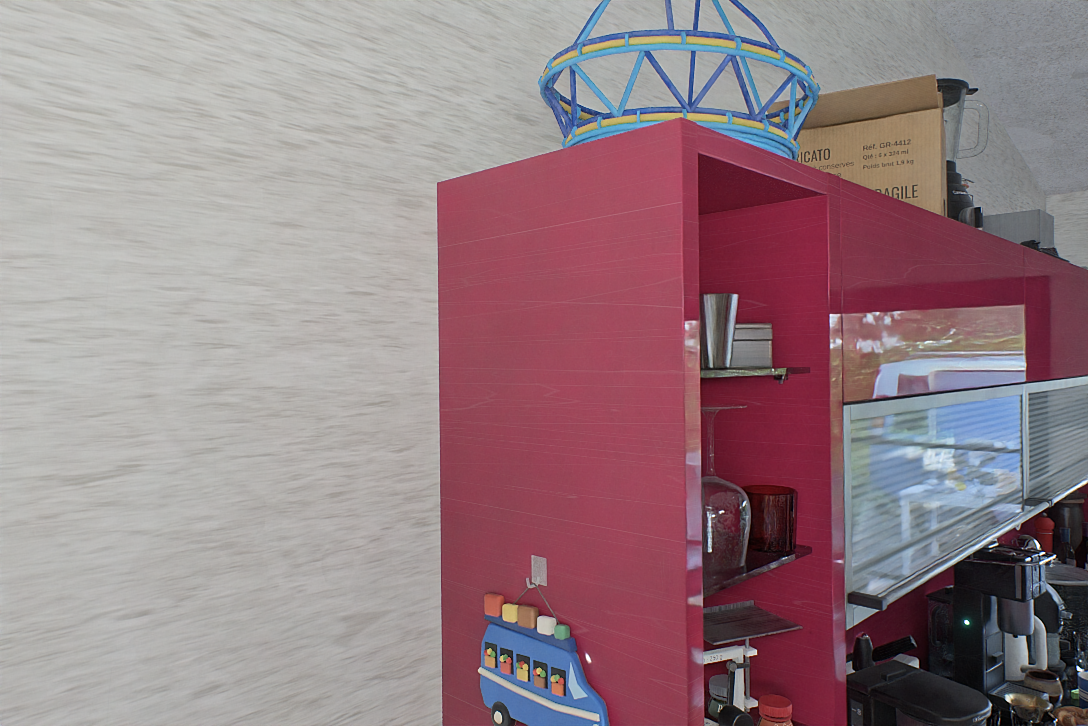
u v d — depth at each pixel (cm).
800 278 95.9
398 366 92.5
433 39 96.8
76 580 68.1
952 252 126.5
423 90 95.6
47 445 66.6
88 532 68.8
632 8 125.9
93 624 69.1
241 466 78.7
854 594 95.7
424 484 95.2
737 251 102.0
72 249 68.1
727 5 146.9
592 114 111.8
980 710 128.7
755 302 100.2
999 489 147.3
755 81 154.3
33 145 66.1
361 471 88.8
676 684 72.0
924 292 117.0
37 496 66.1
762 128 91.5
